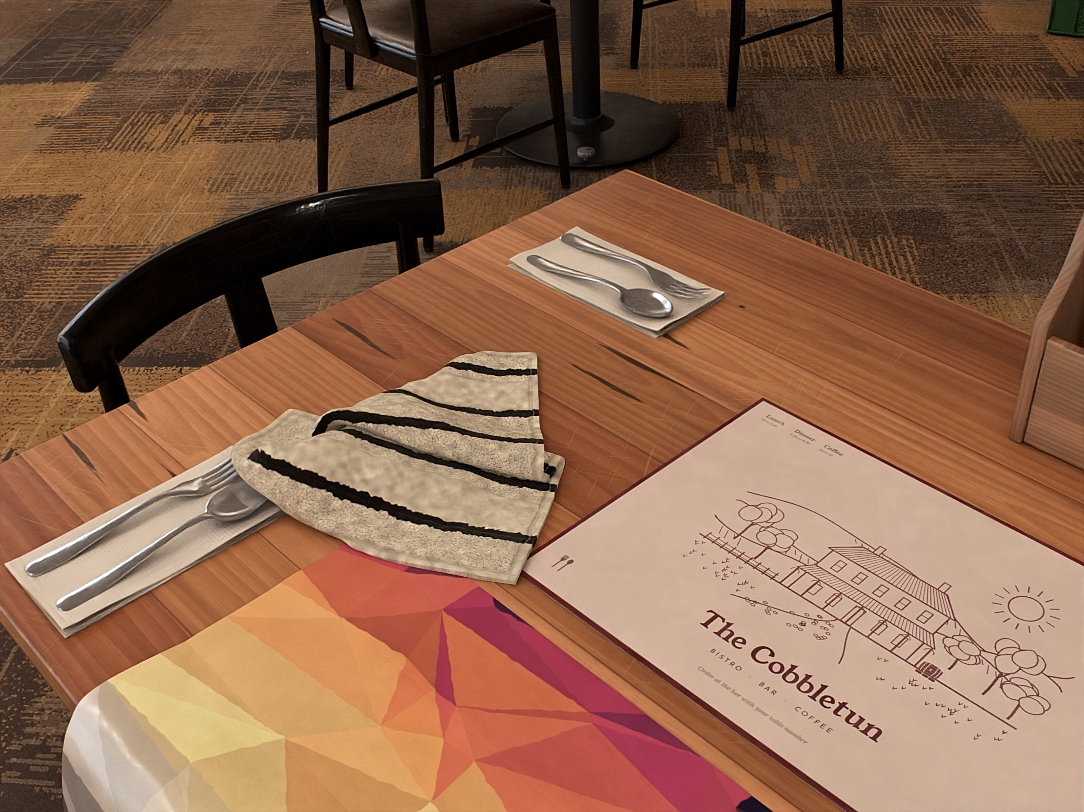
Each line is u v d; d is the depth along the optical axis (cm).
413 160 324.6
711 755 76.4
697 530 93.0
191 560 92.4
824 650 82.7
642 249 129.0
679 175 310.4
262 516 95.7
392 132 340.2
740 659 82.4
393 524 94.1
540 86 363.0
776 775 74.9
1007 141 319.5
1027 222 283.3
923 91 348.7
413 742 78.1
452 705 80.1
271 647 85.2
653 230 132.3
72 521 97.2
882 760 75.2
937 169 307.5
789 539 91.7
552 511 95.8
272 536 94.8
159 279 131.5
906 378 108.2
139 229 299.6
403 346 115.8
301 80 375.9
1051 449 98.1
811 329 115.2
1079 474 96.5
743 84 357.9
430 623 86.5
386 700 80.9
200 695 81.5
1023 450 99.3
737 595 87.3
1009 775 73.8
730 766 75.6
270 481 94.8
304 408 108.4
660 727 78.2
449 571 90.3
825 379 108.6
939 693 79.2
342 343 116.7
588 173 313.5
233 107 360.8
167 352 253.7
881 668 81.2
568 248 129.0
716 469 98.8
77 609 88.3
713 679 81.1
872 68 364.4
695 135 329.9
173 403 109.9
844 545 90.9
